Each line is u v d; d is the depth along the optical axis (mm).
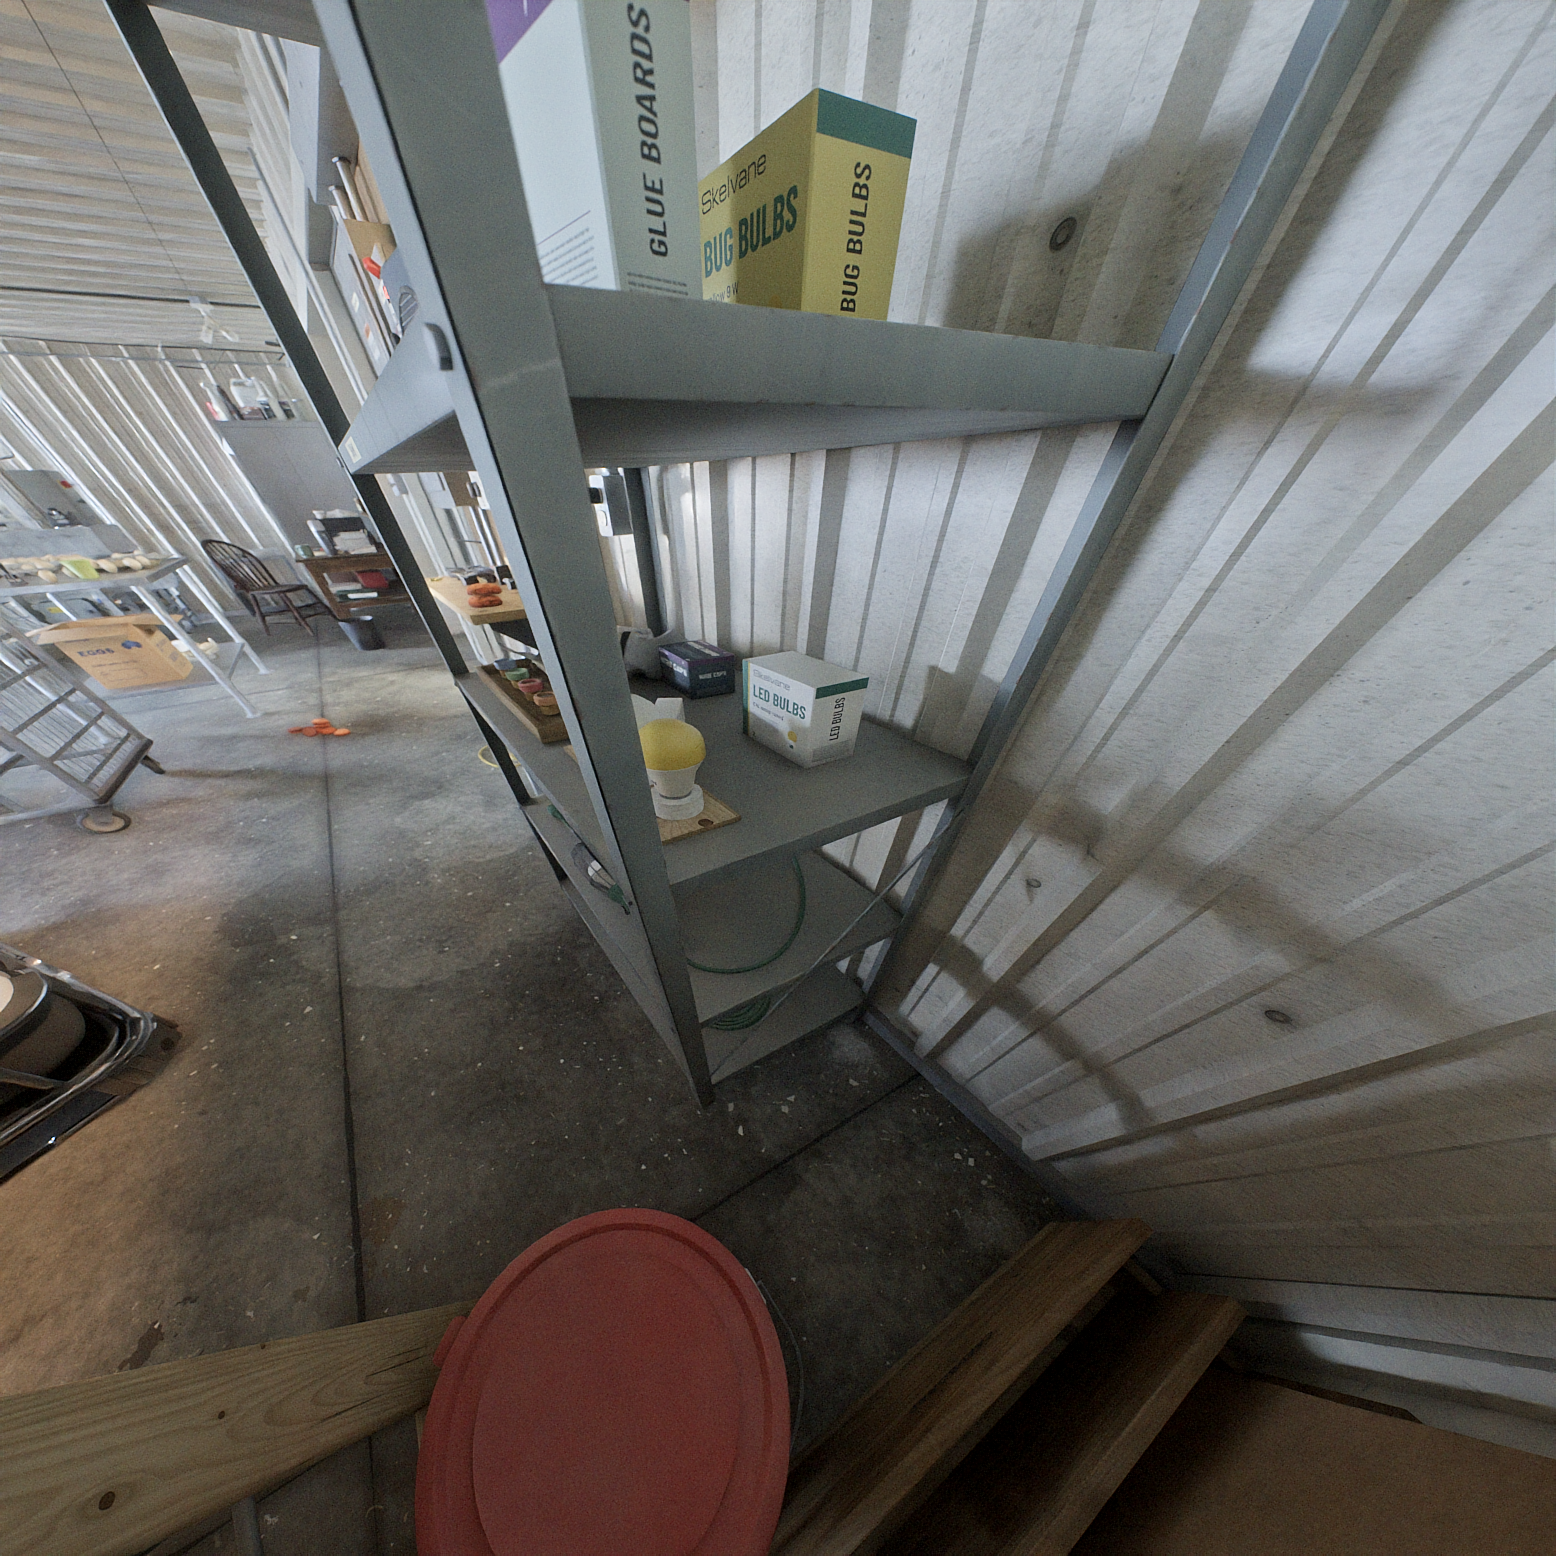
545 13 178
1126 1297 668
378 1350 496
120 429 4138
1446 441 235
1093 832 483
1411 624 277
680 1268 519
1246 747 356
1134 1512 470
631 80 186
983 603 448
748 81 413
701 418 226
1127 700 404
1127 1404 500
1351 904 354
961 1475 558
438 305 139
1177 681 374
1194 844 417
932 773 514
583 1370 462
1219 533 318
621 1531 390
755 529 664
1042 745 484
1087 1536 473
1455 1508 343
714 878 408
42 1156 911
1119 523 340
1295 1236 511
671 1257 528
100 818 1759
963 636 477
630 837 322
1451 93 206
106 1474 275
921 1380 581
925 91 333
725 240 297
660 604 930
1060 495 378
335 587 4096
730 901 806
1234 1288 604
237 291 3085
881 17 324
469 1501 404
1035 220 320
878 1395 616
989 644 478
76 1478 264
